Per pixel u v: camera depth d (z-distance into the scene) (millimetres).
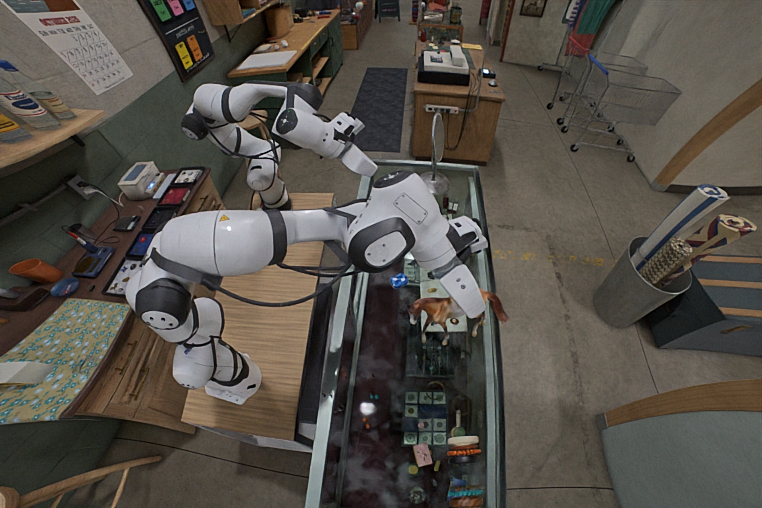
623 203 2810
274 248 538
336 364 986
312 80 3335
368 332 1514
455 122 2682
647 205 2808
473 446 675
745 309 1529
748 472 983
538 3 4036
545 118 3708
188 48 1962
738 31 2379
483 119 2622
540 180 2953
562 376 1861
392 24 6202
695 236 1451
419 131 2795
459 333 1507
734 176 2739
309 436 1554
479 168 3029
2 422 906
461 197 2786
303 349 1133
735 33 2391
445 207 1622
